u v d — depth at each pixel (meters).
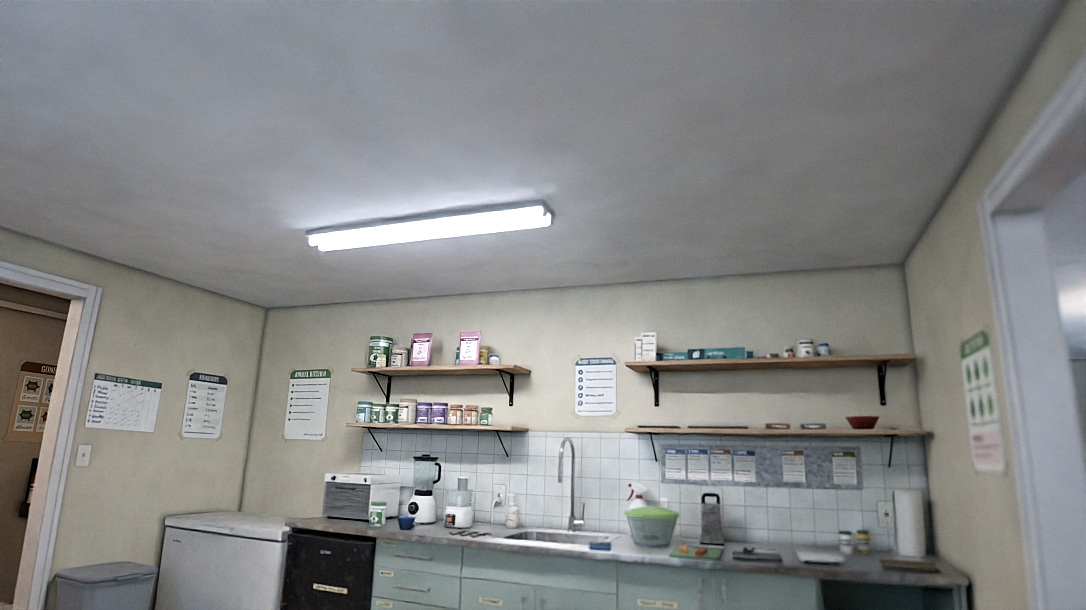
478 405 3.641
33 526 2.930
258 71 1.589
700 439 3.120
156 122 1.854
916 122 1.725
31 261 2.960
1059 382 1.583
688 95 1.648
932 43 1.387
